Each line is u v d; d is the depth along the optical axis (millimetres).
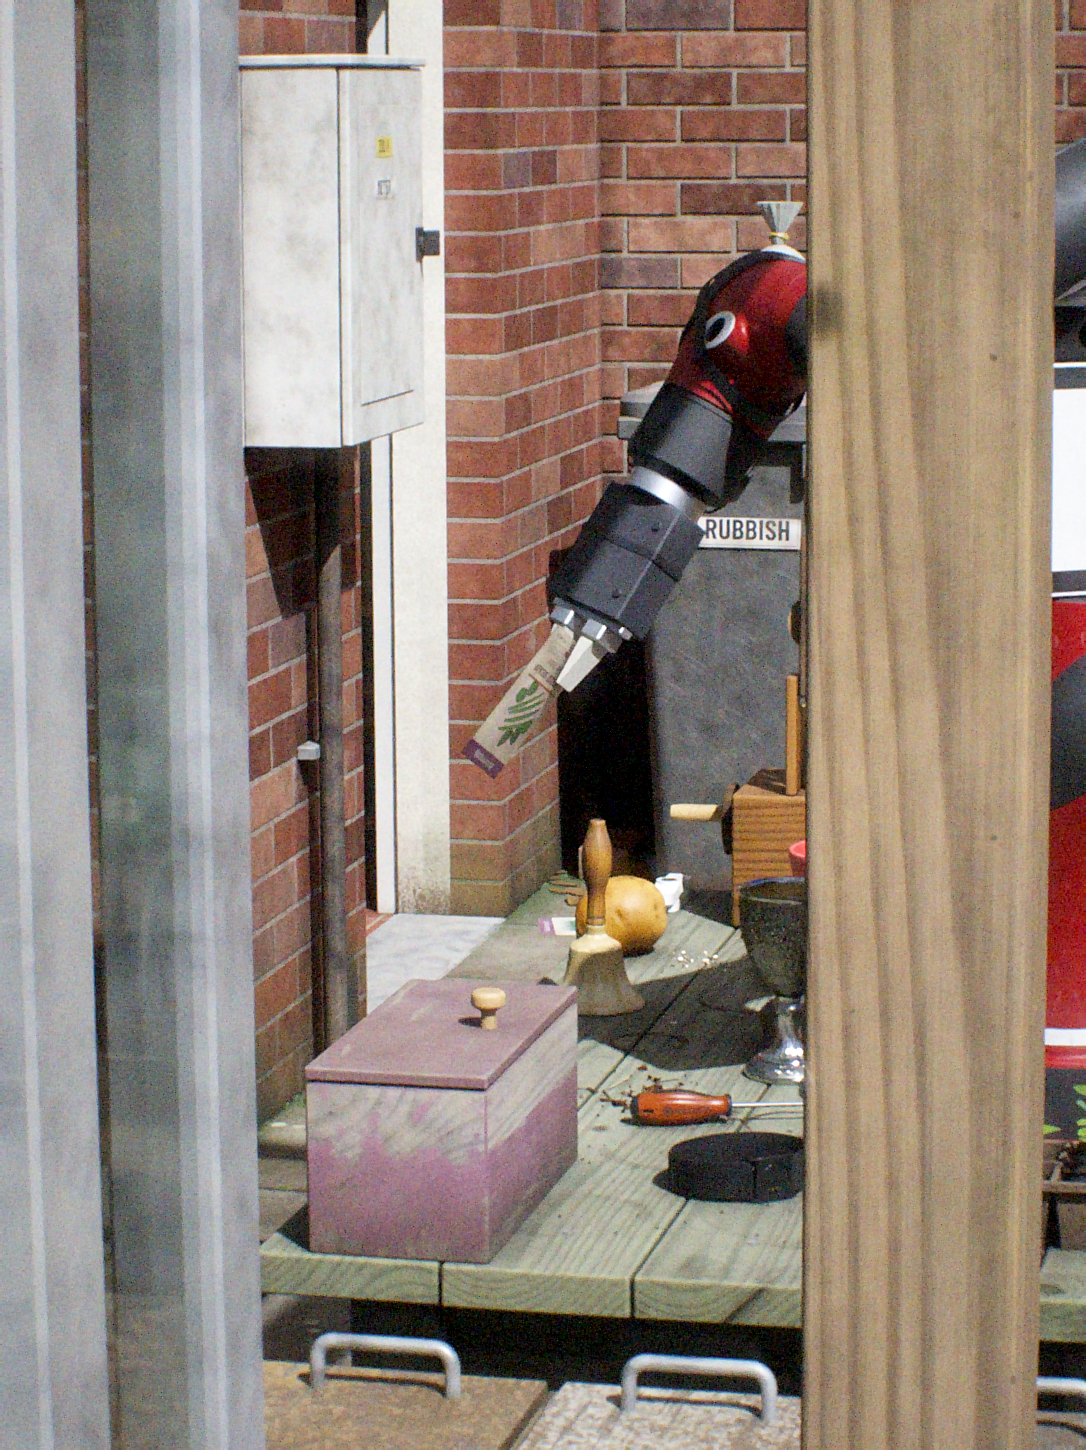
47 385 649
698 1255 2585
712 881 7390
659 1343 2620
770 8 7798
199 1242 915
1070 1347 2541
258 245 5587
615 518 2717
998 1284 1306
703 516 7263
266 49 5697
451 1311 2650
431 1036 2659
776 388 2693
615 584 2691
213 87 886
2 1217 657
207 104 882
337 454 5903
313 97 5537
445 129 7083
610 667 8071
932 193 1259
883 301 1268
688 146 7878
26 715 644
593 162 7858
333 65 5521
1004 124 1250
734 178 7870
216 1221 914
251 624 5714
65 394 658
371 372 5678
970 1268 1308
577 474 7792
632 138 7900
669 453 2690
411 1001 2762
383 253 5722
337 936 6002
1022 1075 1297
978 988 1293
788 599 7250
